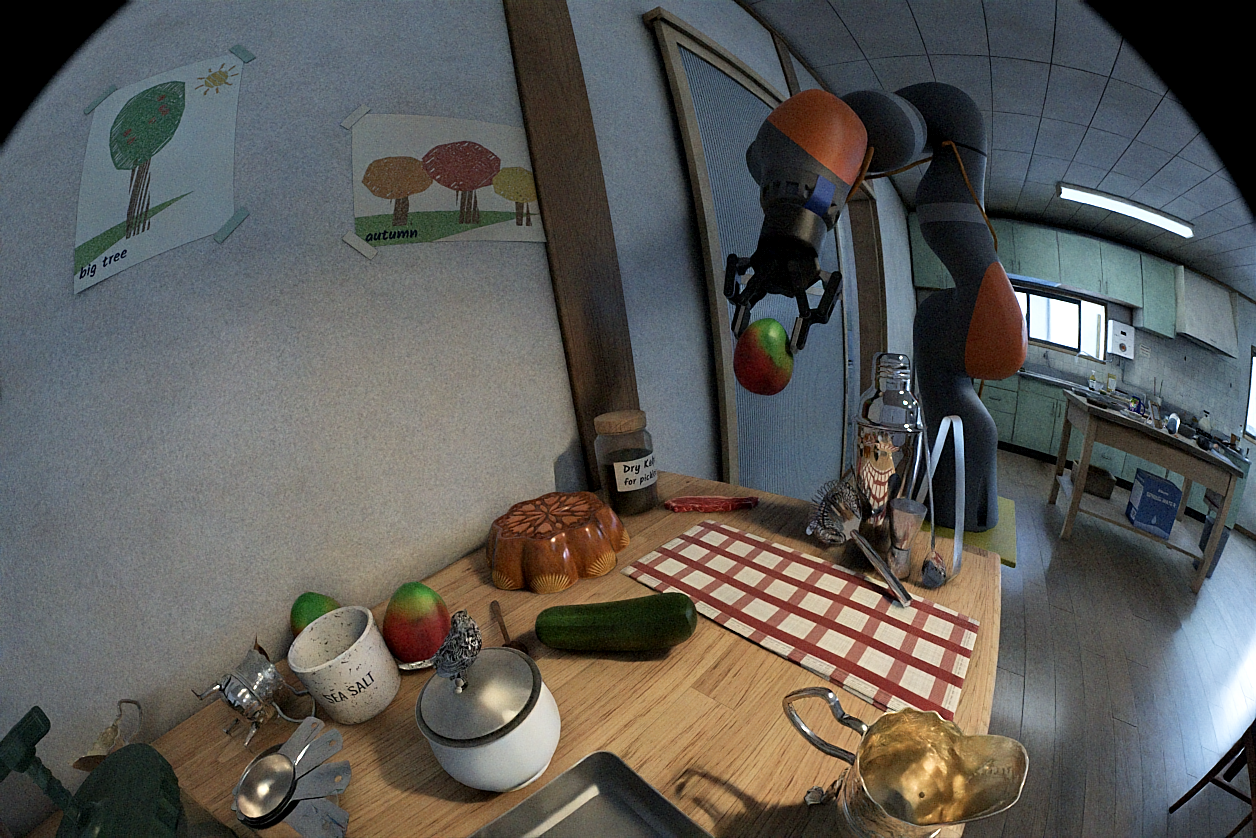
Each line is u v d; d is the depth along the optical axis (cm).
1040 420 235.7
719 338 82.5
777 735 26.5
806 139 26.3
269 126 19.4
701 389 88.4
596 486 73.1
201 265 23.0
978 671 25.4
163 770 14.7
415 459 50.7
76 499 19.1
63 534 18.2
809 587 39.9
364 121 27.2
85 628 21.5
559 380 62.7
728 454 96.1
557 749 28.8
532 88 37.5
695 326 81.3
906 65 58.7
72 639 19.9
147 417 24.5
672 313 75.4
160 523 28.6
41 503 15.0
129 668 26.8
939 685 25.4
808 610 37.0
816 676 30.3
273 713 32.6
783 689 30.0
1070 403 146.1
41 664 15.5
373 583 50.9
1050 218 139.7
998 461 260.7
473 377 52.8
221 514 34.3
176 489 29.4
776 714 28.1
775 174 30.5
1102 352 170.6
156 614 29.5
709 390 90.5
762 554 46.7
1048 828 52.2
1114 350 151.2
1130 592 98.3
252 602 39.2
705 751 26.7
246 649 39.4
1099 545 135.4
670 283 72.6
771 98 70.8
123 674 26.1
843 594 37.9
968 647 27.5
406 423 48.3
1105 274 116.9
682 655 35.5
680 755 26.8
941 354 52.5
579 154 48.2
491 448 58.2
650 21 40.0
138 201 12.4
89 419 18.5
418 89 28.7
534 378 59.5
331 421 41.4
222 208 21.4
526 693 24.3
